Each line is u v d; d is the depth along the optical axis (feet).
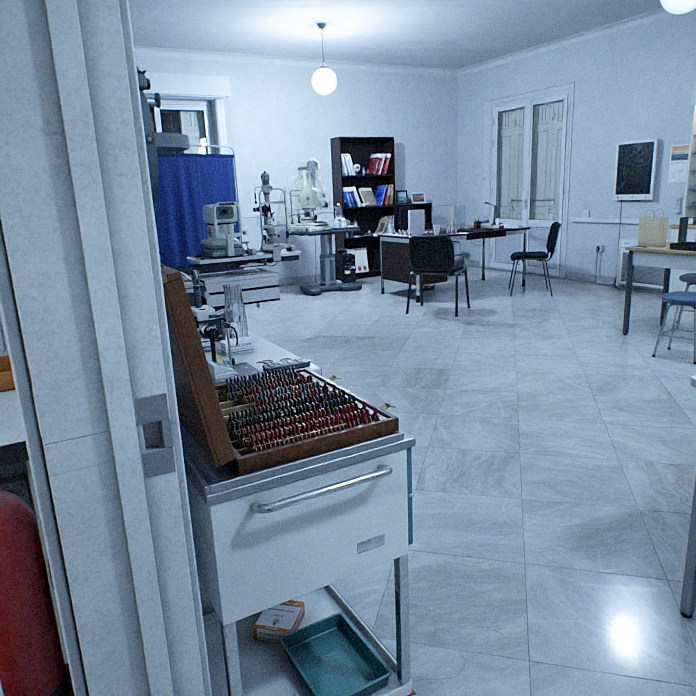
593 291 23.267
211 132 25.692
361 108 28.412
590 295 22.491
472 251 31.858
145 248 2.346
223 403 4.686
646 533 7.305
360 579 6.672
